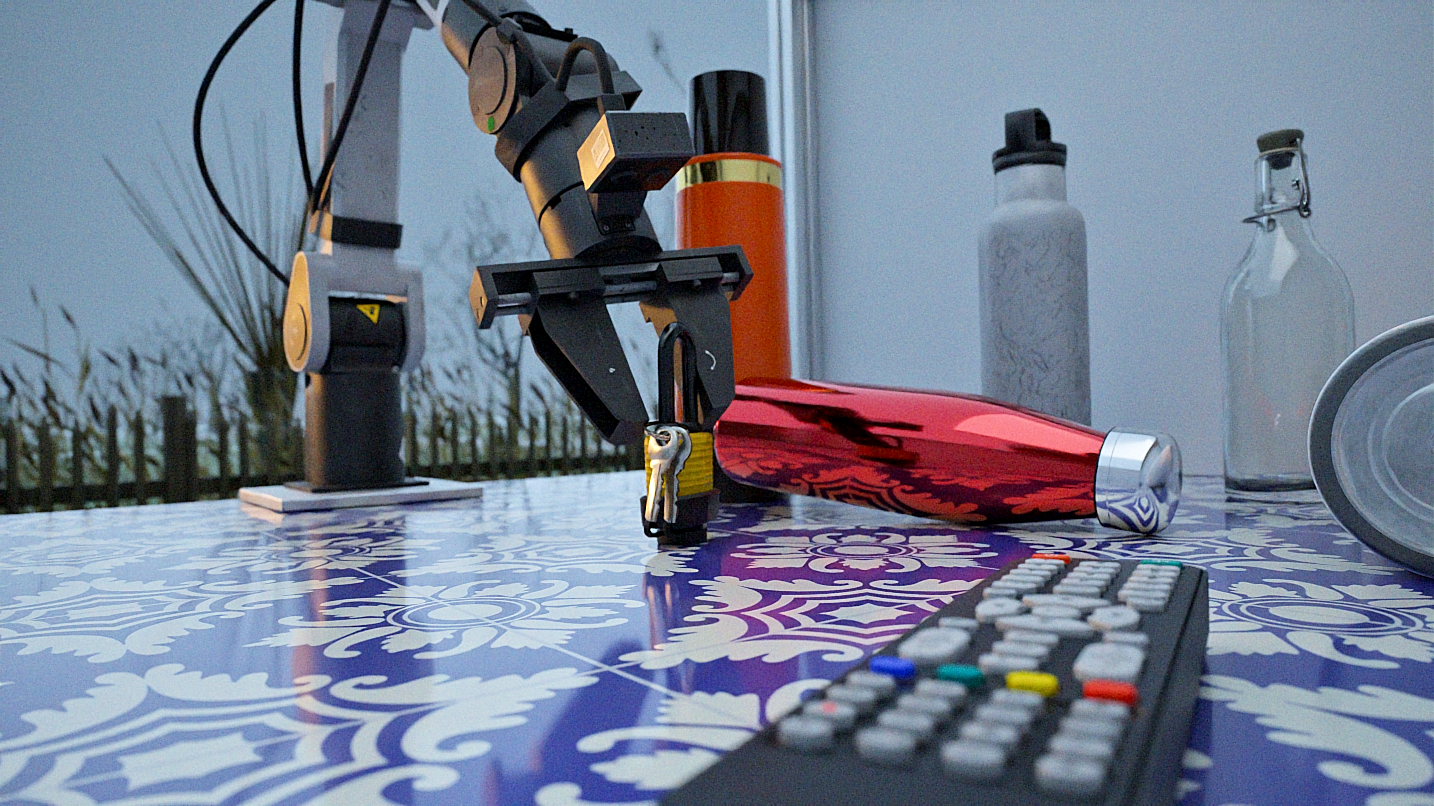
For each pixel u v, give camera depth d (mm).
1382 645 238
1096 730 117
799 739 119
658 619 288
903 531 477
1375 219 675
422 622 292
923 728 120
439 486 740
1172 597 202
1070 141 866
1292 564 356
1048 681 138
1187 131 781
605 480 895
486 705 206
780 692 211
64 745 187
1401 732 176
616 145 425
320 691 220
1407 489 320
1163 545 410
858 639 257
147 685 229
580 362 446
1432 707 190
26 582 386
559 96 492
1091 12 847
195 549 475
